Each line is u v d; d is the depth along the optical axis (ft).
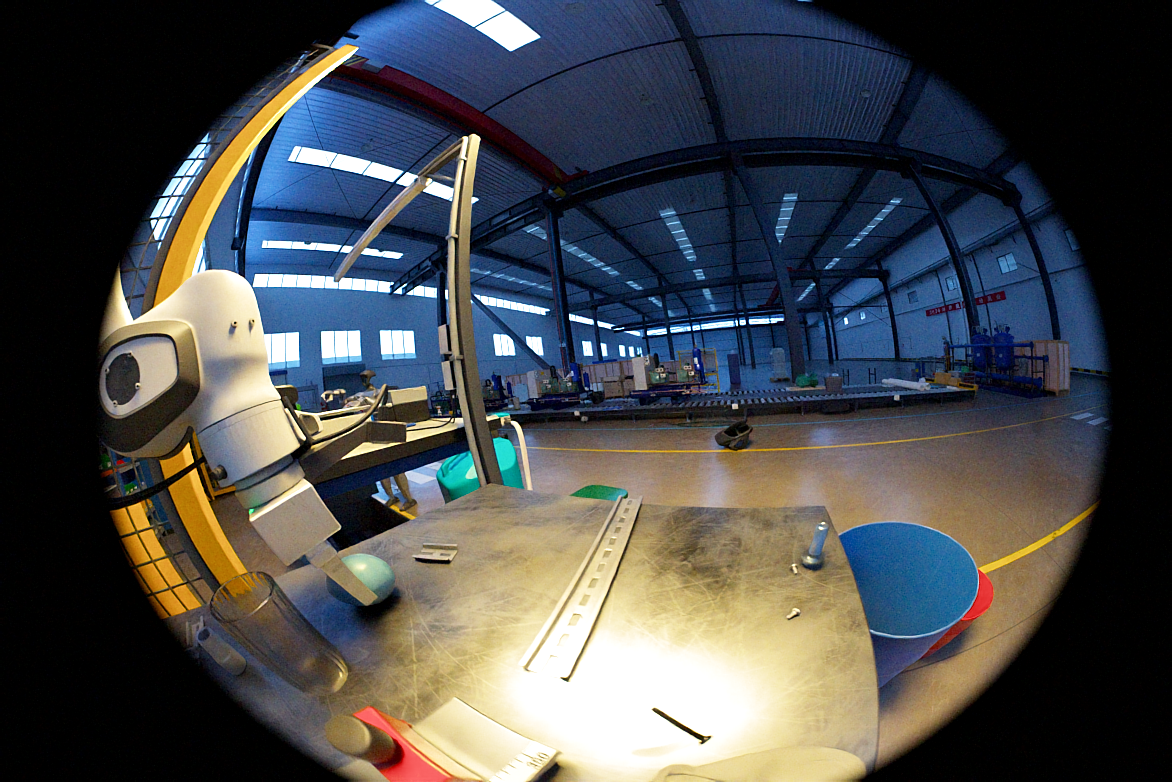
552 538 0.990
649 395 16.727
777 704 0.175
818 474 5.560
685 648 0.406
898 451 5.312
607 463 9.012
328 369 35.590
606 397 30.399
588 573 0.752
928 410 7.907
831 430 8.693
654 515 1.103
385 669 0.259
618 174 23.502
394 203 2.484
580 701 0.273
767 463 6.984
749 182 19.237
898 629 0.816
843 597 0.403
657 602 0.589
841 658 0.223
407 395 2.914
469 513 1.230
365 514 3.946
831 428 8.933
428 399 25.413
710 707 0.218
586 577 0.731
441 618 0.508
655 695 0.278
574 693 0.296
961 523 1.779
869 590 1.348
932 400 9.296
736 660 0.333
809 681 0.202
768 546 0.737
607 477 7.750
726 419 13.486
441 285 41.089
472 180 1.958
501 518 1.177
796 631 0.361
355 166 13.953
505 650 0.421
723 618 0.480
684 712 0.219
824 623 0.348
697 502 5.548
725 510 1.043
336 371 37.096
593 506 1.255
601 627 0.513
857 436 7.399
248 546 2.376
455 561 0.814
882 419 8.507
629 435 12.648
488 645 0.432
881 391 10.799
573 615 0.564
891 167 11.028
